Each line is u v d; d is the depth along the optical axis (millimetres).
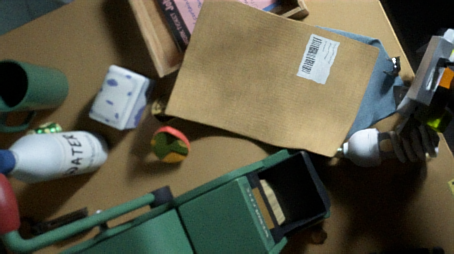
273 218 624
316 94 738
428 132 722
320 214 650
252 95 733
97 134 713
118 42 745
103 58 741
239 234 570
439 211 726
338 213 722
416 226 722
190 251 561
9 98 683
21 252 456
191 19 742
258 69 729
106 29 747
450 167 734
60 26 745
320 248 714
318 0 761
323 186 698
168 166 723
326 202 665
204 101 713
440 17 1682
